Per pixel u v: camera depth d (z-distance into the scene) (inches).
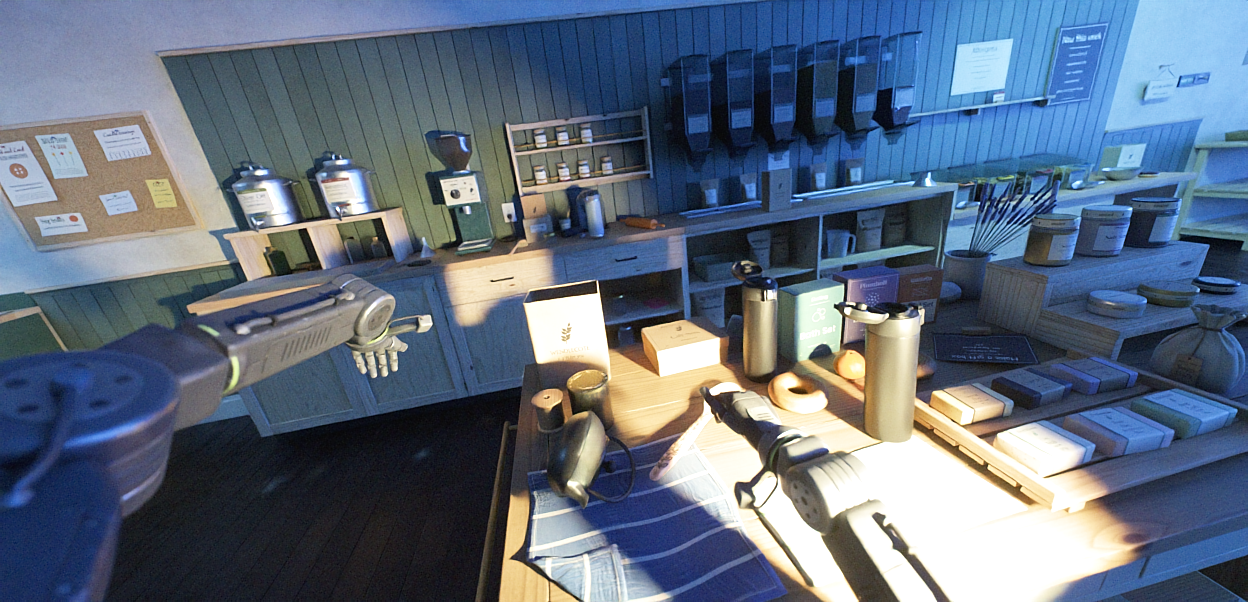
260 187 78.47
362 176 83.02
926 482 21.12
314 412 85.32
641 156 97.87
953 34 101.01
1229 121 125.18
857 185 106.26
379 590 53.60
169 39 77.75
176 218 86.86
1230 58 118.09
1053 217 32.02
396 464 77.30
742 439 26.04
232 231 89.80
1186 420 20.63
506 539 21.21
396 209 89.11
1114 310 28.96
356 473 76.25
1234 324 31.09
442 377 87.59
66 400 8.88
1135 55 112.72
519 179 91.15
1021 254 102.62
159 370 10.89
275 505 70.97
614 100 92.91
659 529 20.54
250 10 78.37
